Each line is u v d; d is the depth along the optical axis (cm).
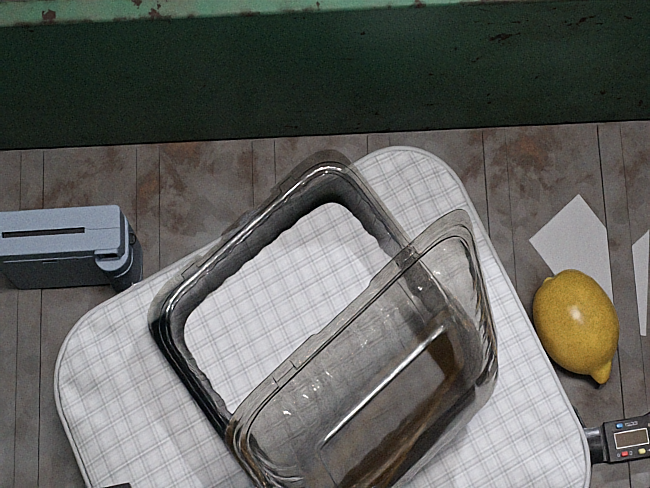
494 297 106.2
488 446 102.4
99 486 103.4
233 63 105.7
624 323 118.2
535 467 102.3
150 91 110.6
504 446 102.6
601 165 122.0
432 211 108.1
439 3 97.2
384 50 104.6
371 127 121.5
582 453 103.9
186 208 121.5
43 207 121.7
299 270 106.1
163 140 122.3
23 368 117.7
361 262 106.2
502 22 100.5
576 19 100.6
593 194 121.6
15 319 119.1
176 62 105.0
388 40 102.8
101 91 110.1
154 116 116.2
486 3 97.3
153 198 121.5
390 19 99.1
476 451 102.3
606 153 122.2
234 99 113.2
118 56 103.3
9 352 118.3
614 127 122.9
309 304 105.3
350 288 105.6
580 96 116.4
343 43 102.9
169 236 120.9
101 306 108.0
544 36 103.4
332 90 112.3
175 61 104.8
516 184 121.9
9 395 117.4
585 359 112.3
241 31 99.9
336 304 105.3
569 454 103.8
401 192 108.1
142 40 100.6
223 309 105.4
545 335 113.5
